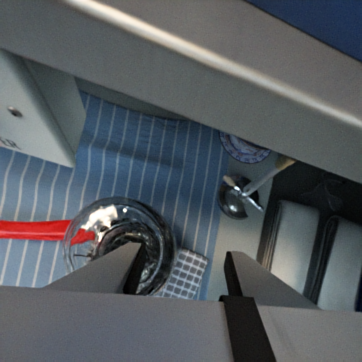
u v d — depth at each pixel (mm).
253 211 432
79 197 366
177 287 320
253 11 63
